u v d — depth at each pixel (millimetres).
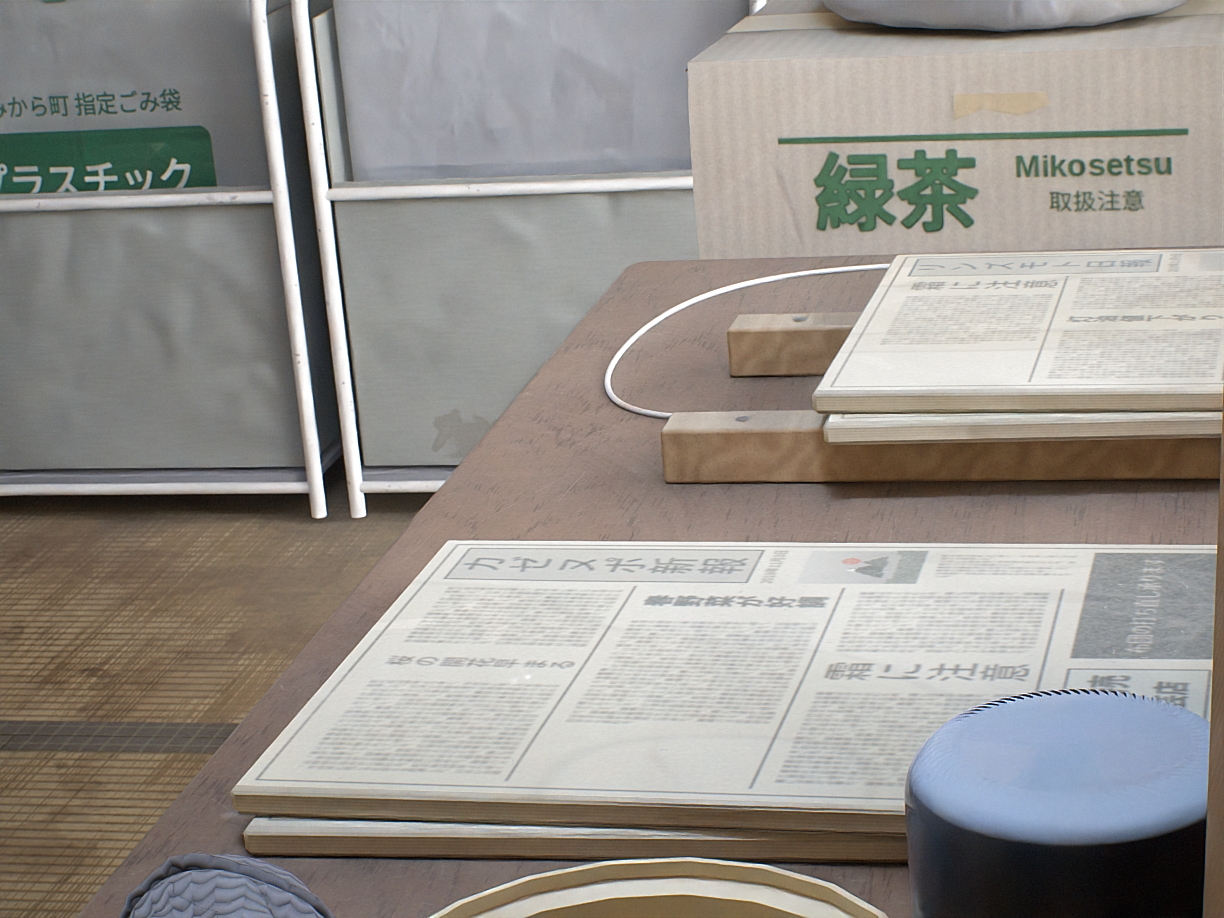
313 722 810
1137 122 1345
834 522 993
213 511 2866
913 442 1000
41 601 2647
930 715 780
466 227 2674
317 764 781
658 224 2630
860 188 1394
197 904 621
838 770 748
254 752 838
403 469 2773
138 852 778
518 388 2715
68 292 2789
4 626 2589
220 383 2784
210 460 2814
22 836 2138
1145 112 1343
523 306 2687
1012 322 1078
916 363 1035
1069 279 1133
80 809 2178
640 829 744
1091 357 1023
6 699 2413
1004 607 852
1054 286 1124
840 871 730
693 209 2618
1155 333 1047
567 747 778
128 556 2752
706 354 1217
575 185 2623
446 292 2700
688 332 1255
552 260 2665
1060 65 1349
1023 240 1379
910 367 1030
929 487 1021
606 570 914
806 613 863
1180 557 880
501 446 1113
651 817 742
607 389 1171
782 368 1172
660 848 743
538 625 871
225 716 2335
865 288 1303
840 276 1328
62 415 2835
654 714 796
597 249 2652
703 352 1221
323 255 2701
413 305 2712
